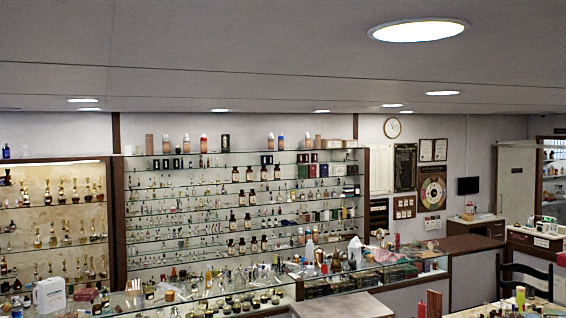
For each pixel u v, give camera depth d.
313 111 5.053
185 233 4.924
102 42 0.908
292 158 5.456
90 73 1.412
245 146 5.183
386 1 0.630
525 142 7.028
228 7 0.653
